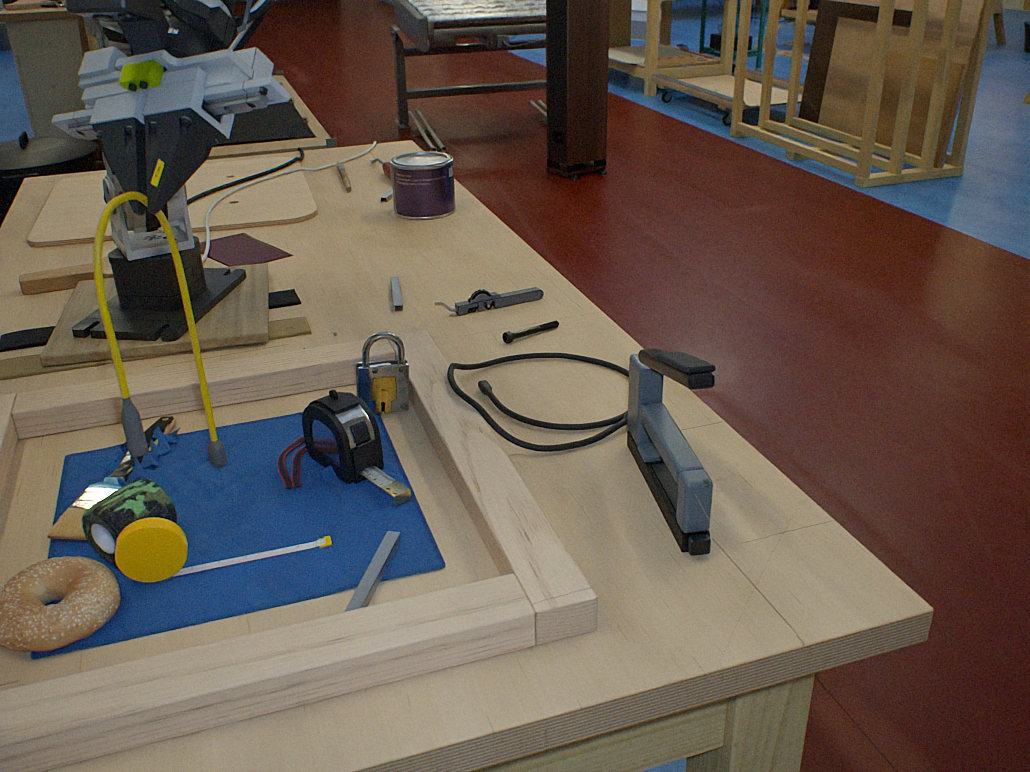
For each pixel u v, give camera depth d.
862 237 3.995
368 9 13.249
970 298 3.372
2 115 6.921
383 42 10.038
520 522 0.720
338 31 11.020
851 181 4.770
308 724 0.586
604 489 0.811
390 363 0.928
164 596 0.698
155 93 0.653
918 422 2.597
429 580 0.708
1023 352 2.970
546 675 0.618
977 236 3.969
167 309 1.127
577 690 0.606
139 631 0.664
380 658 0.604
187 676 0.584
